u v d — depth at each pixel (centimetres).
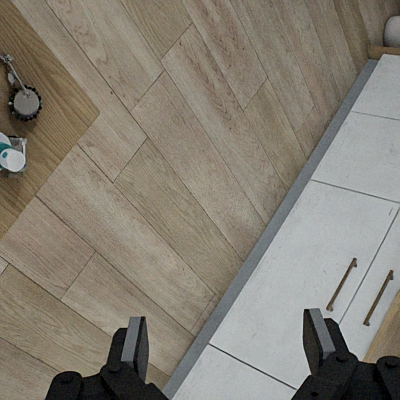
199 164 200.9
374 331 188.1
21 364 160.7
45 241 157.5
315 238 223.8
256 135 223.1
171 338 214.0
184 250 206.5
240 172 220.9
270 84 221.6
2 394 157.3
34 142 63.5
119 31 158.7
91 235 170.5
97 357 185.3
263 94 219.7
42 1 137.0
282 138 237.8
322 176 241.8
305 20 229.6
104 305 182.0
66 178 158.0
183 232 203.5
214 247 220.2
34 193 65.2
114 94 163.6
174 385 216.7
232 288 233.7
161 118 180.8
